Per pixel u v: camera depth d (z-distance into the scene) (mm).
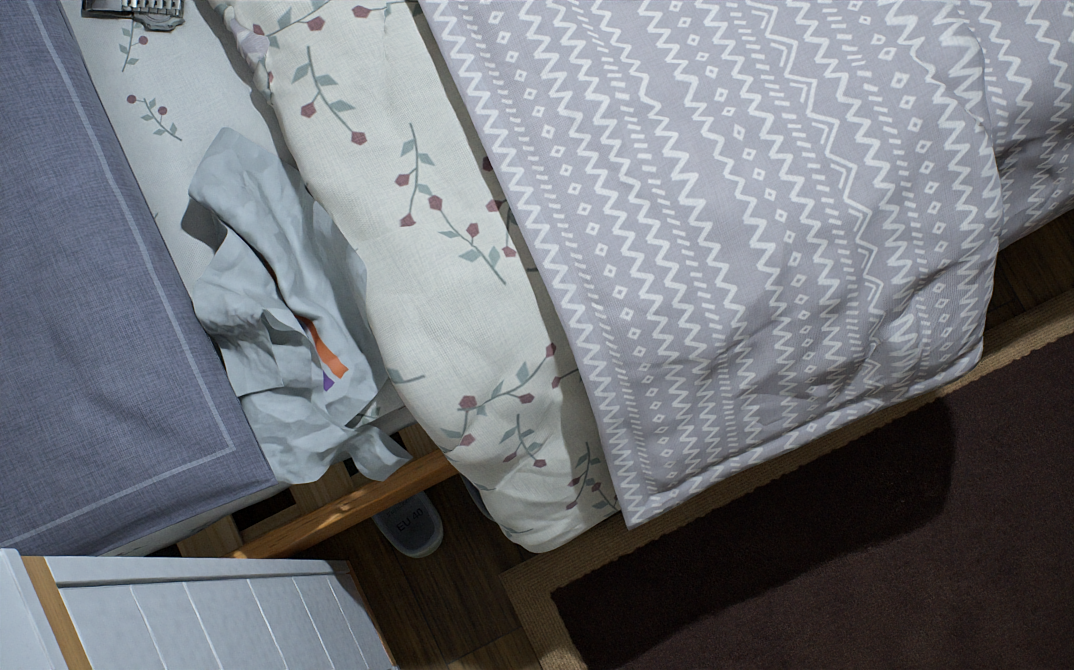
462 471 1404
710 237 1275
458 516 1902
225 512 1528
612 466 1408
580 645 1864
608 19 1307
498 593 1885
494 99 1292
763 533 1887
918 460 1900
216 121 1417
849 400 1467
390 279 1308
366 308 1321
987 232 1356
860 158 1285
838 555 1882
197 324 1296
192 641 941
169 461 1252
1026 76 1367
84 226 1262
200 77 1424
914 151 1290
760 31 1296
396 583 1889
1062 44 1369
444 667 1871
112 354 1245
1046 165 1484
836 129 1281
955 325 1423
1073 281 1943
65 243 1255
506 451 1382
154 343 1256
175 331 1269
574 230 1267
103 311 1251
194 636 951
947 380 1493
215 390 1275
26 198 1258
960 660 1859
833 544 1885
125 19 1431
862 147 1284
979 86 1291
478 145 1325
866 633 1866
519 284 1304
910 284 1356
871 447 1901
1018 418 1908
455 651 1874
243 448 1280
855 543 1885
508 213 1314
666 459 1414
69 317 1247
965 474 1897
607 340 1288
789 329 1344
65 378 1243
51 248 1254
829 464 1898
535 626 1868
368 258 1317
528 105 1283
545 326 1319
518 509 1467
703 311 1291
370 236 1316
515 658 1872
